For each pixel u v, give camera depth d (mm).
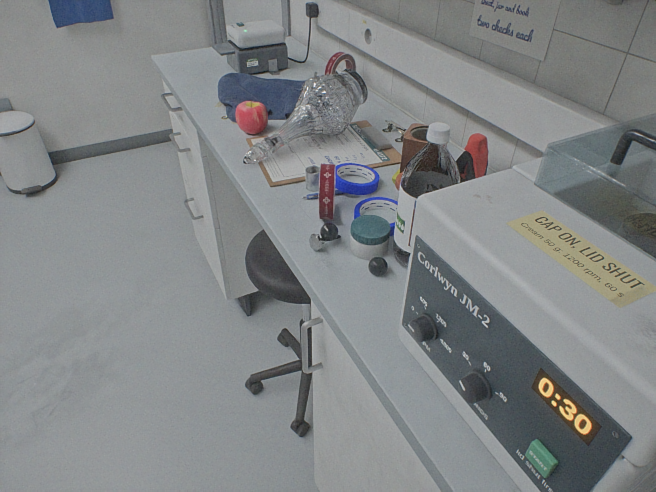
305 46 1702
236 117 1139
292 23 1762
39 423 1544
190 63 1554
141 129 2939
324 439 1054
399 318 705
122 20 2564
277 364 1729
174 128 1744
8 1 2302
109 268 2121
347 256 813
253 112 1116
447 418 580
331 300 732
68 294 1994
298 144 1114
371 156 1072
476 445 554
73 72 2597
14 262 2147
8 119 2398
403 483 700
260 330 1852
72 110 2701
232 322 1882
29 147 2461
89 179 2697
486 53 965
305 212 912
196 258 2179
